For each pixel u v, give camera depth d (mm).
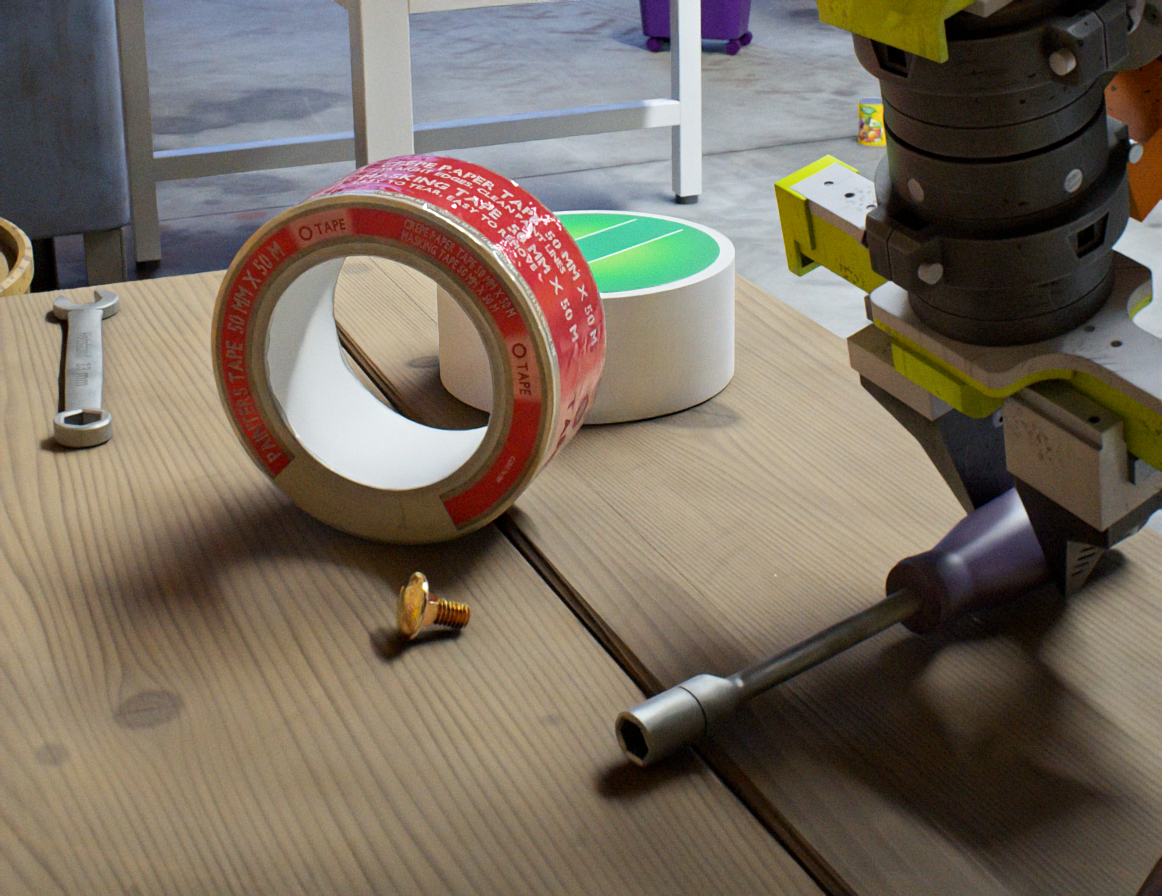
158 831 443
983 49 438
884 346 549
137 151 3689
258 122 4949
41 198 1847
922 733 475
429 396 727
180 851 435
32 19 1811
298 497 609
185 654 532
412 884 421
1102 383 470
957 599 514
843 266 565
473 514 586
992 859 416
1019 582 525
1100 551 528
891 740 473
